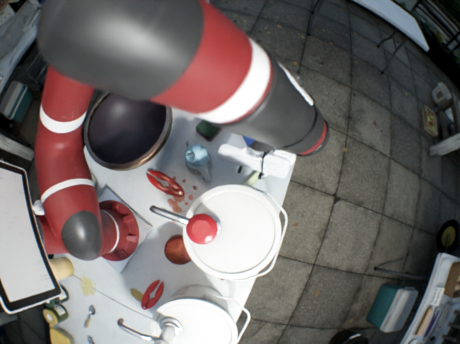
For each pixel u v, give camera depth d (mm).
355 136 1578
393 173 1532
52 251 323
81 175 369
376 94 1677
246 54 148
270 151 597
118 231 597
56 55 79
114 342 598
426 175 1543
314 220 1449
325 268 1383
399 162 1553
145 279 665
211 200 533
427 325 589
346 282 1360
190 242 510
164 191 713
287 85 198
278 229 519
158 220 706
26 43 905
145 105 721
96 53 87
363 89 1677
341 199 1483
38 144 327
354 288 1348
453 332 1047
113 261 656
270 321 1303
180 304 480
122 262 657
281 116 212
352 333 1152
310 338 1265
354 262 1391
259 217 528
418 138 1615
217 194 536
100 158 613
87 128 611
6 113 1253
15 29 794
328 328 1285
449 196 1510
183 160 745
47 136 315
